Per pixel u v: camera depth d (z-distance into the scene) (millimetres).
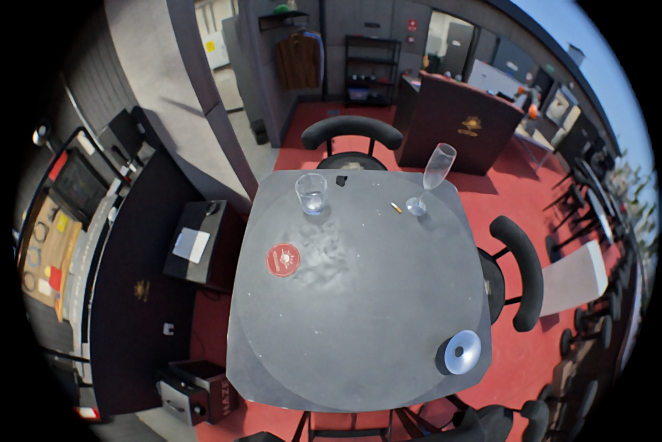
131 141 612
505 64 1582
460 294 391
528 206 1791
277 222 507
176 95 619
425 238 477
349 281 423
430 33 2632
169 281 995
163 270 894
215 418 521
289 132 2453
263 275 428
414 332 353
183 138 888
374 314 381
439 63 2818
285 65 1506
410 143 1752
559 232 1535
